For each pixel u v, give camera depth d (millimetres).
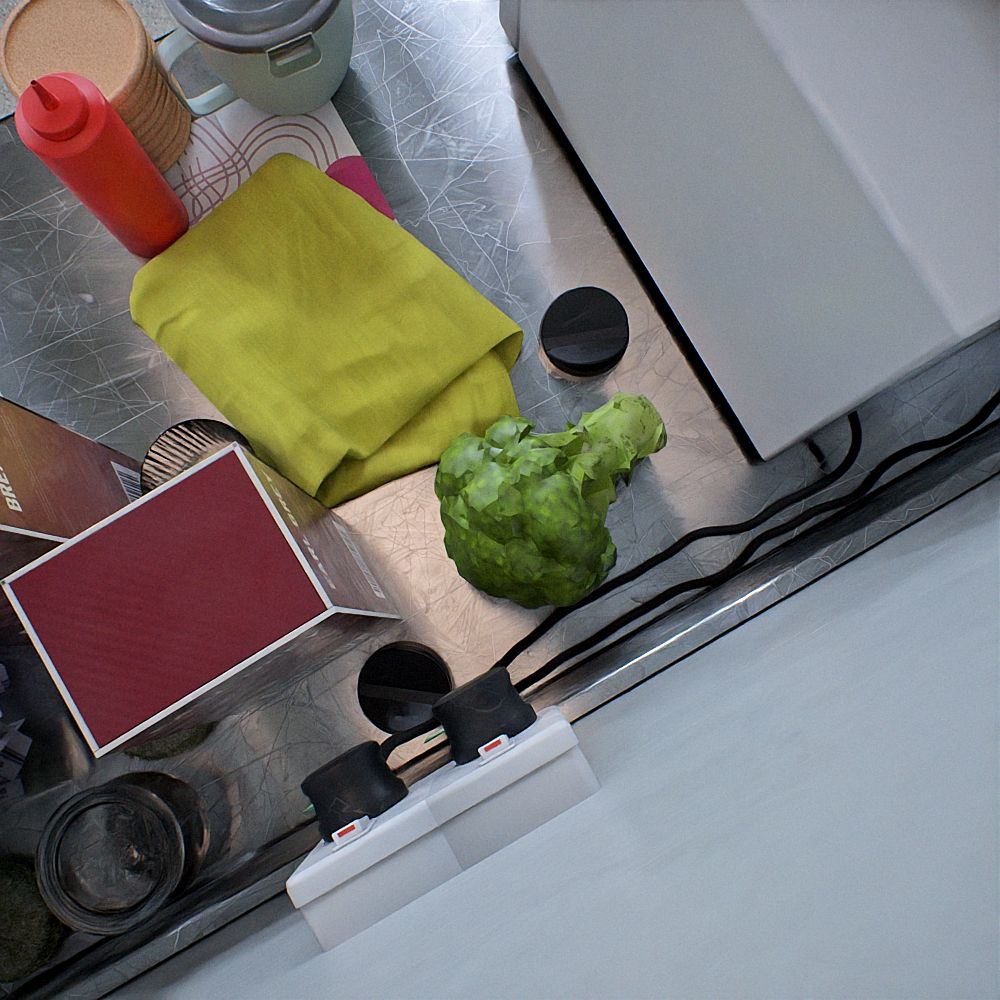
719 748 303
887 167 406
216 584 413
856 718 253
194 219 731
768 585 550
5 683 675
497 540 582
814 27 414
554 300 689
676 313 701
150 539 416
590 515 568
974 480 557
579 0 574
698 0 451
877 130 408
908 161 406
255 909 529
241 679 443
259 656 410
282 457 667
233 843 675
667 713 411
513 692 382
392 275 710
